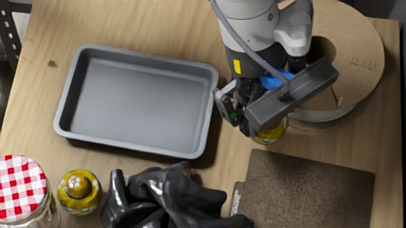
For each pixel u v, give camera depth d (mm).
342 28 1171
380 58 1150
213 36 1231
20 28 2104
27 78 1179
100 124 1145
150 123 1150
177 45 1220
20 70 1185
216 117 1165
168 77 1187
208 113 1133
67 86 1142
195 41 1225
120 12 1243
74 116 1148
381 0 1468
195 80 1187
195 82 1186
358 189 1121
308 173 1129
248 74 961
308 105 1107
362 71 1138
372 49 1157
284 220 1093
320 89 964
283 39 915
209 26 1240
